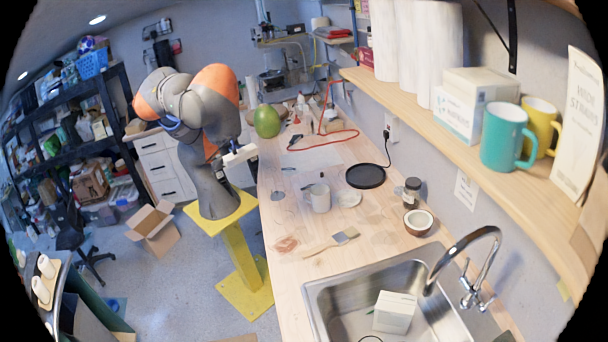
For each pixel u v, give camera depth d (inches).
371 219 41.60
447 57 21.46
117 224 103.56
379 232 39.09
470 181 30.02
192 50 102.56
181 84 29.87
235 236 62.25
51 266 32.90
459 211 33.37
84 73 75.87
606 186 5.74
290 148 63.55
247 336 60.30
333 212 44.19
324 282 33.13
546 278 17.11
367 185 47.27
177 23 95.73
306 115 74.67
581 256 7.60
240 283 75.24
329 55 77.21
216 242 91.25
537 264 18.86
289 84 92.01
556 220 10.82
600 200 6.24
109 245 92.12
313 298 31.28
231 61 108.52
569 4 5.50
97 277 72.47
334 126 67.10
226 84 26.56
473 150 18.21
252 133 73.11
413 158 44.07
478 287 23.77
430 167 39.24
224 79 26.44
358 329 33.52
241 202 59.51
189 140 45.53
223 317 65.81
